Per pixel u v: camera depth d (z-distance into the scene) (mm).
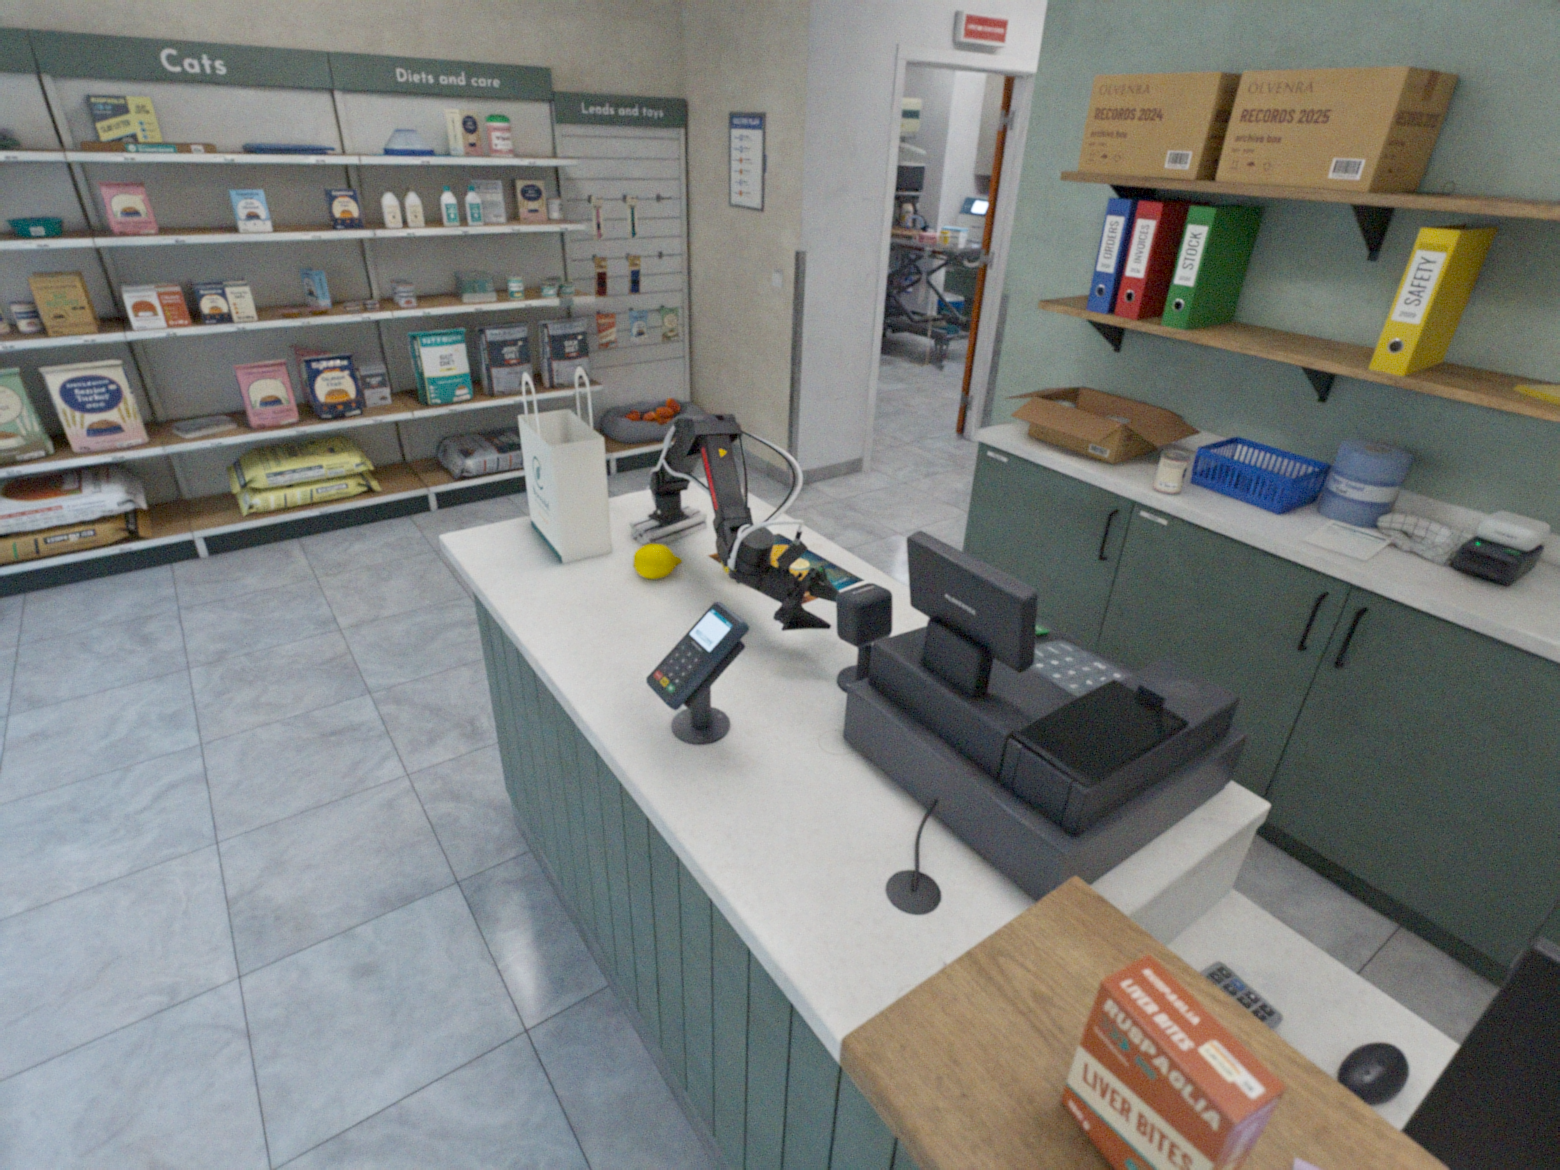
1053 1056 696
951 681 1156
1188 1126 544
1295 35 2208
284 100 3557
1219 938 1237
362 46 3665
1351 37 2112
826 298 4312
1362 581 1977
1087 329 2930
